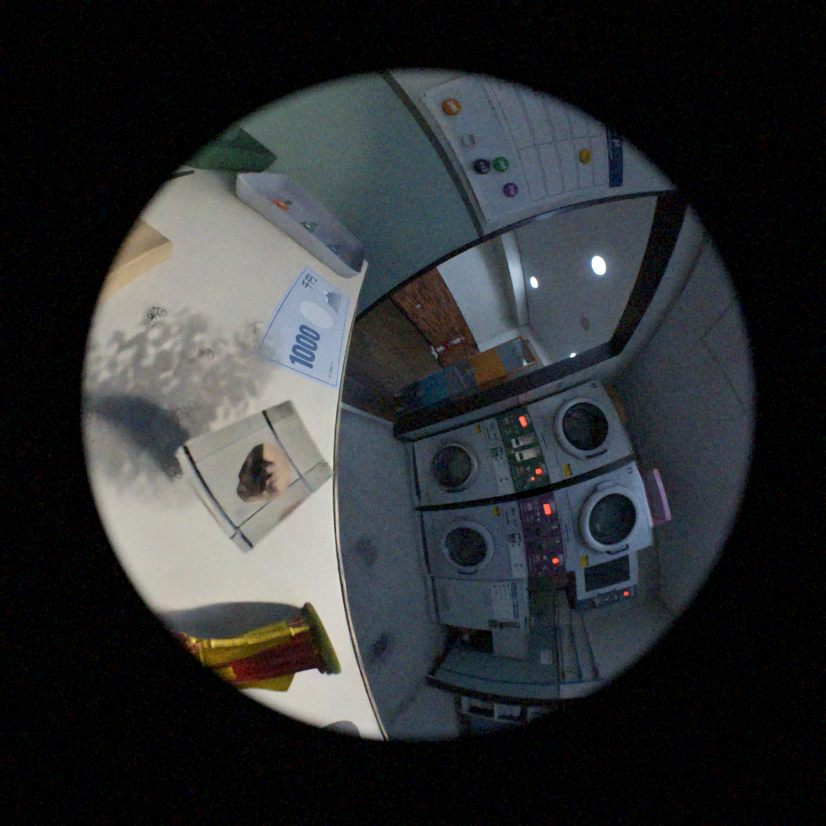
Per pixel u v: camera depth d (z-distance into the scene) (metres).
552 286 1.495
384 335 2.102
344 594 0.070
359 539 0.859
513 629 0.589
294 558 0.062
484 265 2.246
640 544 0.395
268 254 0.097
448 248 0.316
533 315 2.548
